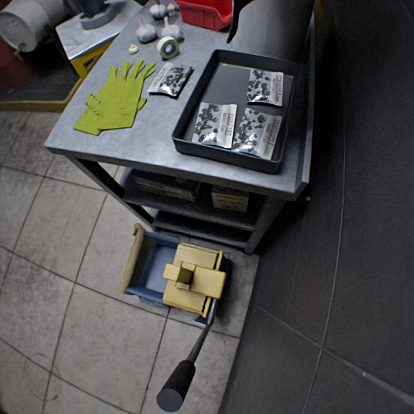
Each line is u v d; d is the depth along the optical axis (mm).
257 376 487
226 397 869
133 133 476
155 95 509
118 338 1133
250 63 497
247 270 1204
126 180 851
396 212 167
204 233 1138
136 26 636
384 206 188
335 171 345
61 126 510
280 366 355
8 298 1245
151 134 470
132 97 507
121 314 1176
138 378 1052
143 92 516
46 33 1337
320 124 489
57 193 1470
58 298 1228
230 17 546
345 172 302
